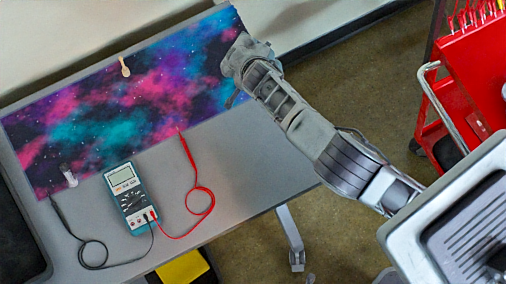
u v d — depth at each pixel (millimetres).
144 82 3262
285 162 3160
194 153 3182
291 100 2584
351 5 3912
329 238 3855
